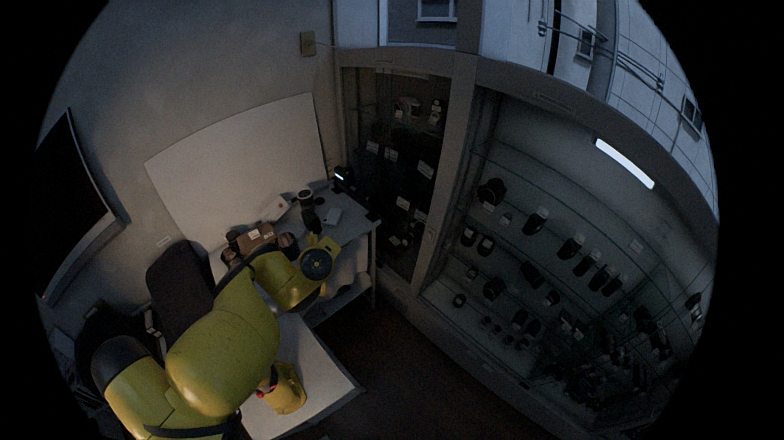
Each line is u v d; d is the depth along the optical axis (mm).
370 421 1088
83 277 291
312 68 775
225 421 118
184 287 654
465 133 573
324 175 1142
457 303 1243
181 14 252
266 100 733
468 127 566
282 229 938
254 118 737
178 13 240
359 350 1505
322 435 985
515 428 870
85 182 225
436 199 808
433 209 848
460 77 479
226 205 829
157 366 112
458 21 368
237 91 623
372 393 1252
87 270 317
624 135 205
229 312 203
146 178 504
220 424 105
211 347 141
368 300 1700
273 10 484
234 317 198
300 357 659
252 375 162
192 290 671
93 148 242
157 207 593
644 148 166
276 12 498
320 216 1031
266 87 697
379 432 1022
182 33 312
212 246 853
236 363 150
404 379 1327
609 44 502
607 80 763
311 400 545
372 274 1320
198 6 277
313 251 429
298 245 900
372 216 1003
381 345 1535
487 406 1079
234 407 123
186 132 561
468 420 1023
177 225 680
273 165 911
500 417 982
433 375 1334
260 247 424
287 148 917
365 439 975
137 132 393
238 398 130
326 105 944
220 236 867
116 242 458
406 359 1444
